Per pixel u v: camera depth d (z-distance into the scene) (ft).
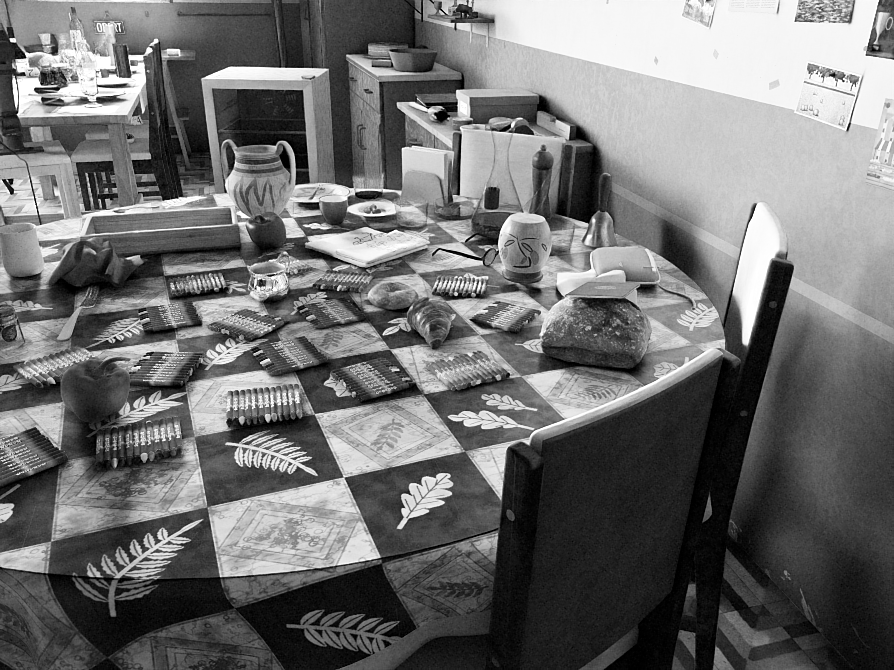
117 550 2.642
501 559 2.500
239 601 2.535
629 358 3.816
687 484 3.073
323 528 2.749
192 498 2.900
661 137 6.918
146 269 5.088
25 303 4.555
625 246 5.618
